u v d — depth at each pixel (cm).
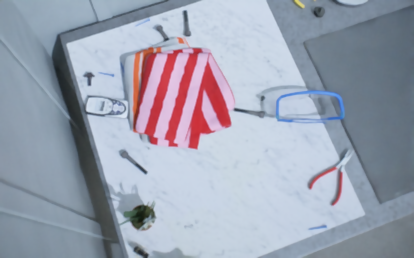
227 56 121.0
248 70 119.8
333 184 110.1
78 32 123.5
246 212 107.9
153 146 113.0
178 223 107.0
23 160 72.2
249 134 114.1
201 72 116.4
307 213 107.8
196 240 105.7
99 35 122.9
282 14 125.6
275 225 106.9
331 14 125.7
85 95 117.3
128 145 113.0
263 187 109.8
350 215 107.7
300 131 114.4
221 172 110.9
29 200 65.7
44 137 92.0
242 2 126.4
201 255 104.7
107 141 113.3
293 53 121.7
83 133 143.8
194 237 105.9
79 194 108.6
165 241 105.6
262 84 118.5
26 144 77.0
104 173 110.7
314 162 111.8
